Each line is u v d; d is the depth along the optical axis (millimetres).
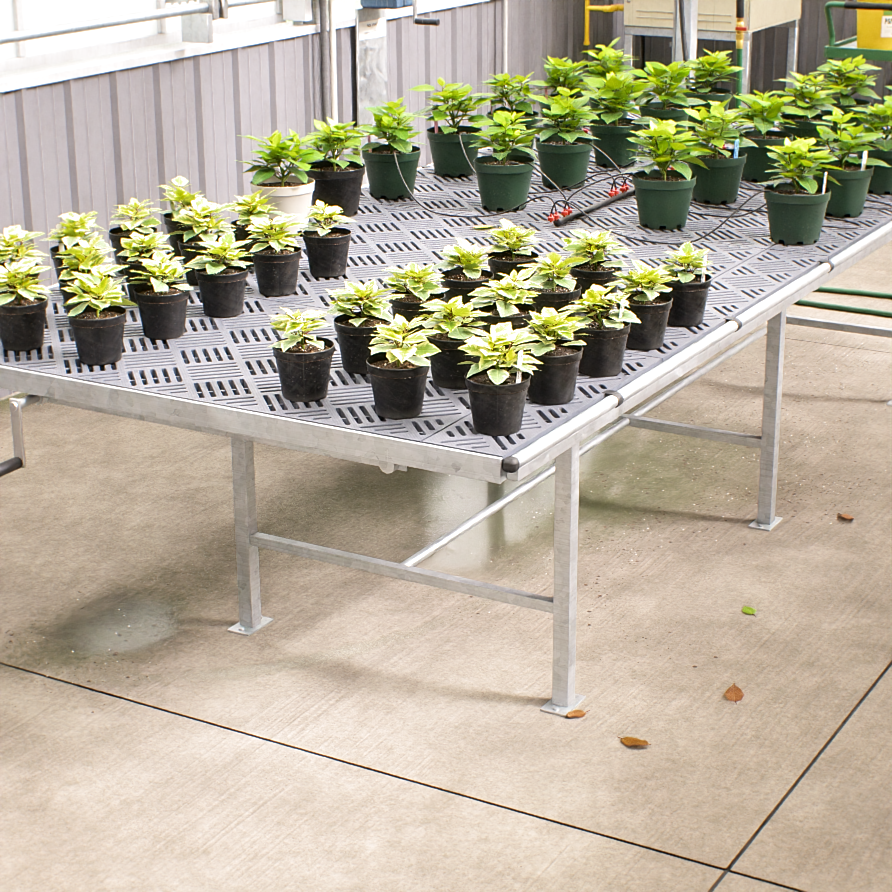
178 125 6526
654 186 4679
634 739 3754
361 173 4868
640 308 3647
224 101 6732
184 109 6541
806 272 4326
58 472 5288
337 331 3535
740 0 6807
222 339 3788
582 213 4876
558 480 3732
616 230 4731
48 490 5149
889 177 5115
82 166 6120
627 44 8819
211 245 3943
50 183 5999
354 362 3541
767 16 8670
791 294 4174
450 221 4844
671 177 4796
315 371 3363
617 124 5547
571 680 3878
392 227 4780
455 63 8112
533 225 4799
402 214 4943
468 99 5394
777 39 9432
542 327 3373
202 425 3399
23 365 3621
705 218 4875
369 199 5120
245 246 4358
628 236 4629
